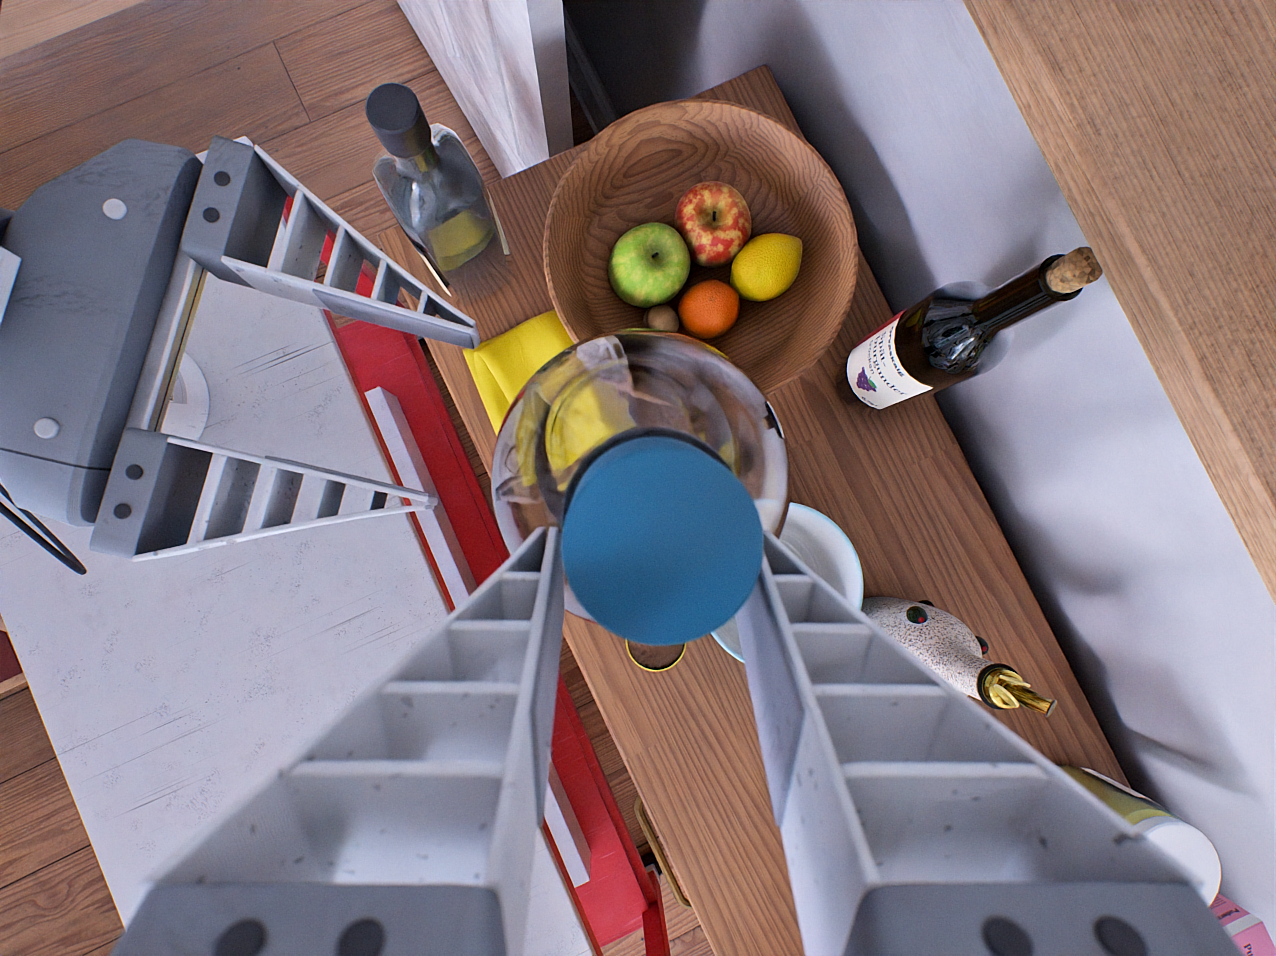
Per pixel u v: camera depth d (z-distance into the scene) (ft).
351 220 5.125
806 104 2.434
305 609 2.404
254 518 2.416
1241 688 1.751
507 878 0.257
